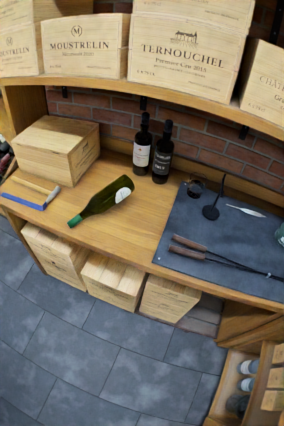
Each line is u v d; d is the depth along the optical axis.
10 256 1.633
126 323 1.402
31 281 1.522
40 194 0.897
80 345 1.268
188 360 1.244
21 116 0.903
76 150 0.848
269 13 0.412
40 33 0.454
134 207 0.886
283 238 0.762
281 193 0.927
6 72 0.569
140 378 1.154
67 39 0.441
